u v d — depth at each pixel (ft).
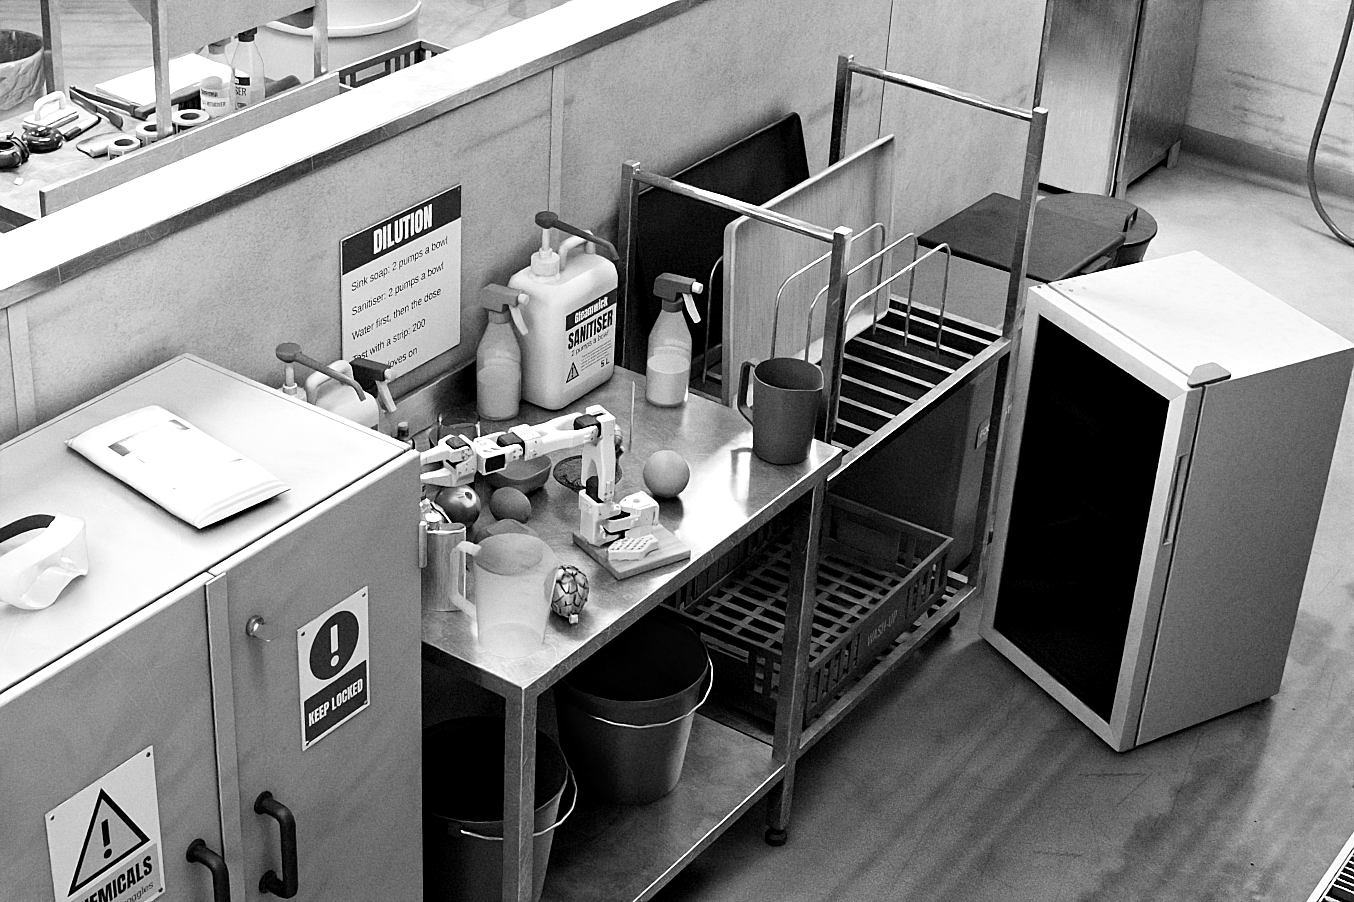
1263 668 15.589
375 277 12.091
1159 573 14.481
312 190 11.440
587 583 11.303
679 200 14.384
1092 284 15.038
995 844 14.352
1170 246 22.527
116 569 9.227
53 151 16.170
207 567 9.290
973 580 16.210
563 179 13.310
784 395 12.477
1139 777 15.021
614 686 13.932
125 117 16.781
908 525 16.037
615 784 13.364
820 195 14.419
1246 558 14.891
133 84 17.255
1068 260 16.937
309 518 9.666
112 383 10.673
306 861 10.490
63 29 26.391
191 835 9.676
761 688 15.026
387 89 12.114
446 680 14.047
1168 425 14.007
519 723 11.018
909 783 14.858
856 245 15.013
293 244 11.456
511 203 12.947
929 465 16.375
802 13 15.027
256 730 9.828
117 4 27.221
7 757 8.531
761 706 15.519
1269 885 14.106
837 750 15.131
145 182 10.910
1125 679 14.929
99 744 8.967
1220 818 14.675
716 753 13.965
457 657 10.980
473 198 12.623
